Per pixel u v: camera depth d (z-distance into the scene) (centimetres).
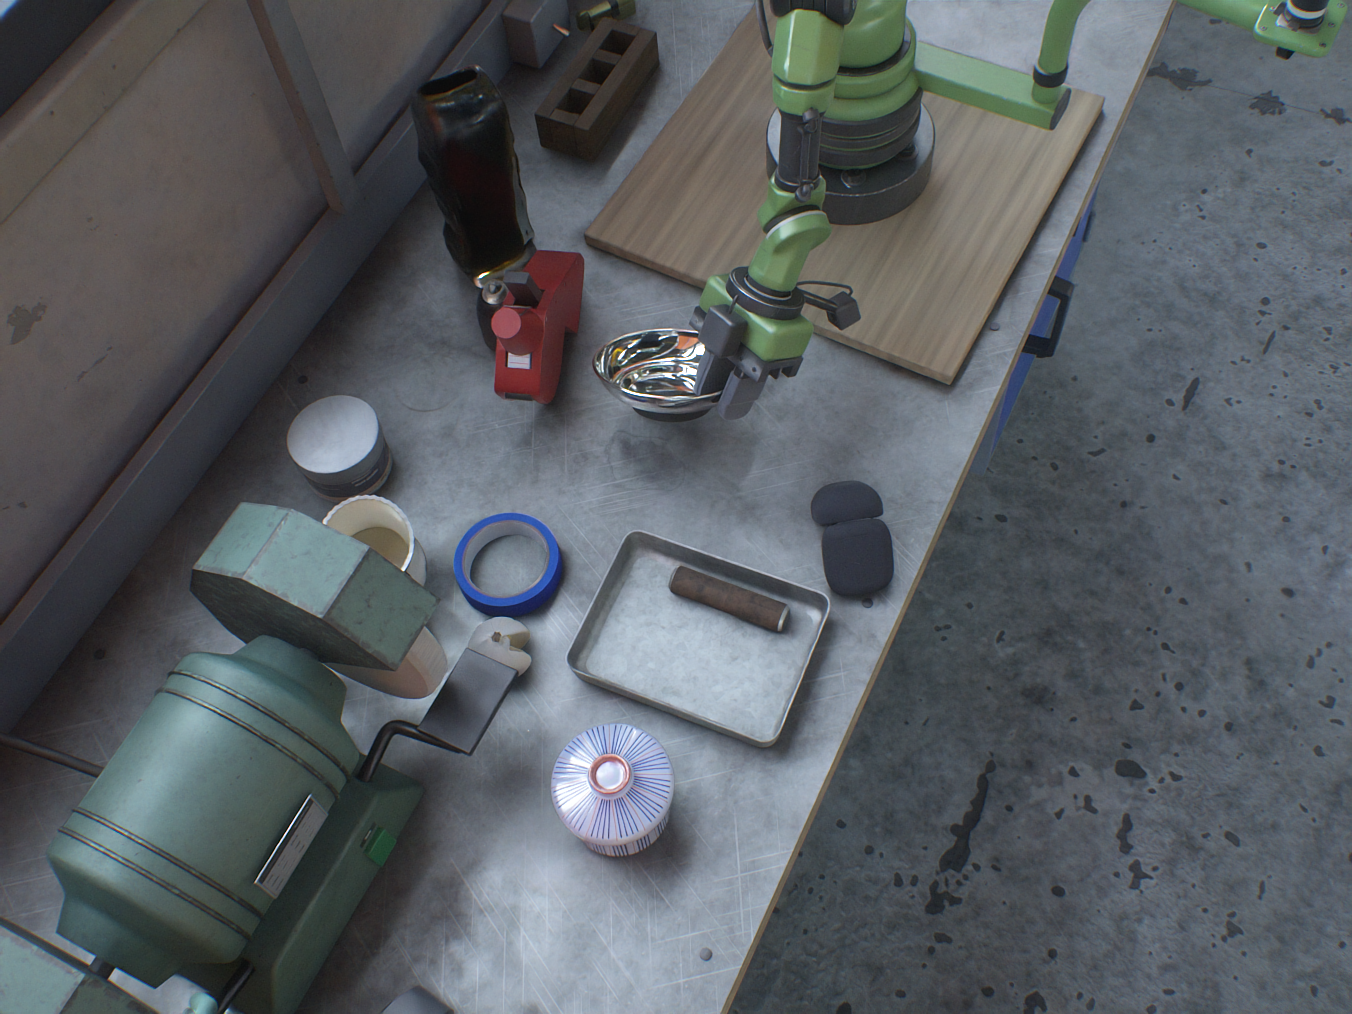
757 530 126.8
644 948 108.2
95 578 125.6
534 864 112.4
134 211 121.6
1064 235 141.8
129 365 128.2
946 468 128.5
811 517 127.0
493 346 139.1
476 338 141.1
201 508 133.1
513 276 122.9
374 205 145.8
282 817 96.7
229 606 106.4
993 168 144.9
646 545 125.6
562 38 163.5
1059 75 126.1
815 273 139.6
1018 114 130.9
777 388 134.8
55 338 118.4
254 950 102.2
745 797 113.8
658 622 122.3
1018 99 129.9
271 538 99.3
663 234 144.0
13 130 102.8
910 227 141.7
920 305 136.4
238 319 140.8
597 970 107.6
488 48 155.7
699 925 108.8
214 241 133.0
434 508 130.9
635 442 132.9
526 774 116.4
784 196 109.9
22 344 115.2
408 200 151.6
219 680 97.5
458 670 111.2
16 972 84.9
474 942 109.5
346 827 106.5
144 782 94.0
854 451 130.3
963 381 133.4
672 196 146.6
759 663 119.5
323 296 143.1
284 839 96.5
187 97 122.6
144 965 93.1
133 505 126.9
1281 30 106.7
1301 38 106.1
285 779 96.7
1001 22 158.8
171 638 126.0
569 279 134.5
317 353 141.8
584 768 107.4
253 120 131.9
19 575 124.7
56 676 124.9
